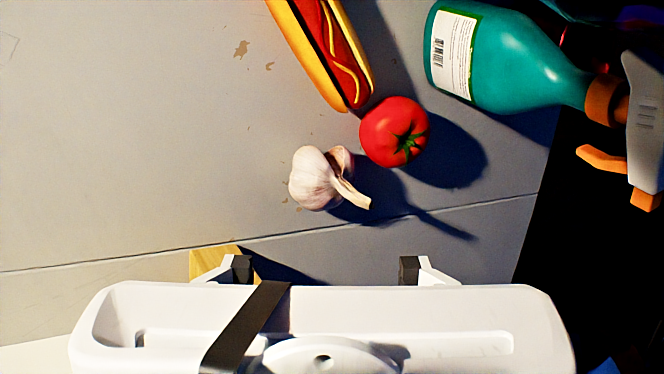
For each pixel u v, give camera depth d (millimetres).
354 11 405
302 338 176
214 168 401
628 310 3257
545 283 2473
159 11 336
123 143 359
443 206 541
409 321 207
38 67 311
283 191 440
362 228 499
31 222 347
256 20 371
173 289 228
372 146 421
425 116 427
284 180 436
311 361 173
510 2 478
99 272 387
